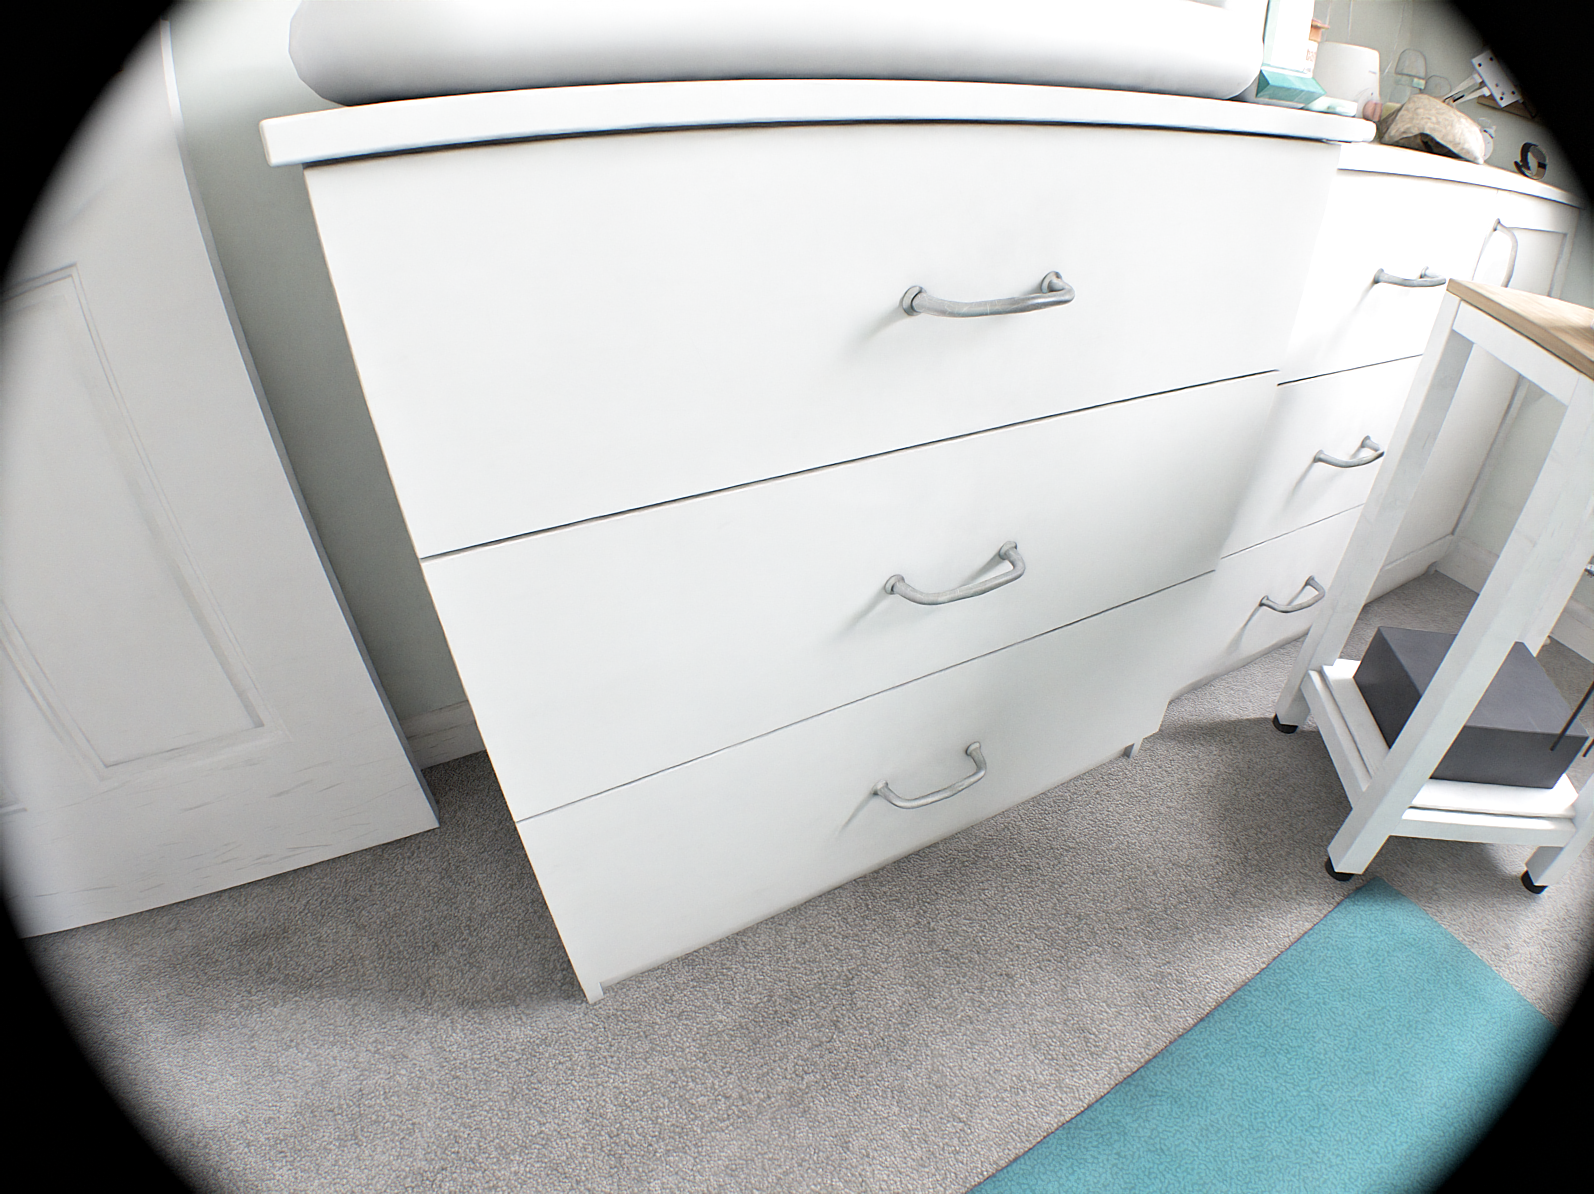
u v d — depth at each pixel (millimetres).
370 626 991
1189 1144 693
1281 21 826
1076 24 482
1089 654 890
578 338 441
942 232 513
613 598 547
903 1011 834
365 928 905
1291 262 696
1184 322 670
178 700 780
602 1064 782
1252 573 1086
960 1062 785
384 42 338
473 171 370
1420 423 868
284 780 888
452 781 1111
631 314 448
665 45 390
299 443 835
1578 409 582
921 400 581
